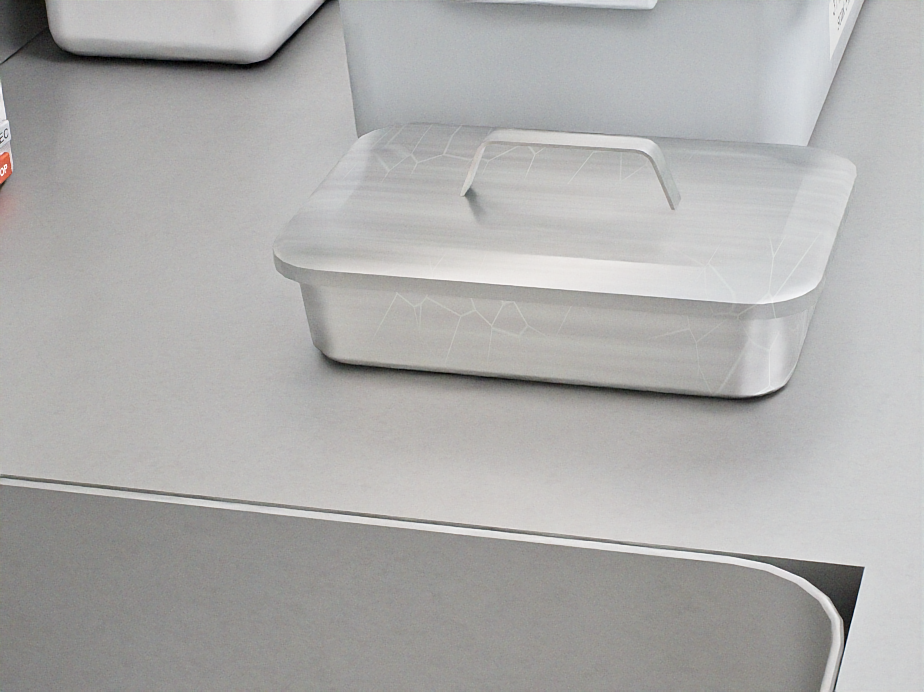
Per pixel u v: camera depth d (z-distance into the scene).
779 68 1.085
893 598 0.801
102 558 0.905
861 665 0.768
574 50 1.106
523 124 1.133
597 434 0.911
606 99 1.114
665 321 0.913
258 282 1.046
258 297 1.033
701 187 0.979
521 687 0.876
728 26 1.079
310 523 0.871
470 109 1.137
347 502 0.876
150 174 1.161
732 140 1.107
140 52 1.291
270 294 1.035
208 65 1.293
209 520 0.883
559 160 1.011
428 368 0.958
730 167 0.995
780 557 0.827
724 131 1.105
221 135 1.202
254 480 0.893
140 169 1.168
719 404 0.927
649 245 0.931
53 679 0.938
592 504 0.865
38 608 0.925
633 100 1.110
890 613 0.794
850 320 0.985
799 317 0.921
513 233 0.948
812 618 0.811
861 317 0.986
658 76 1.101
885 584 0.809
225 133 1.204
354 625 0.886
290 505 0.876
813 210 0.955
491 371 0.949
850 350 0.961
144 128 1.215
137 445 0.922
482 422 0.924
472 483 0.883
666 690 0.859
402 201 0.982
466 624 0.871
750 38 1.079
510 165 1.009
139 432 0.931
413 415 0.932
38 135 1.214
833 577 0.825
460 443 0.910
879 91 1.208
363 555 0.871
